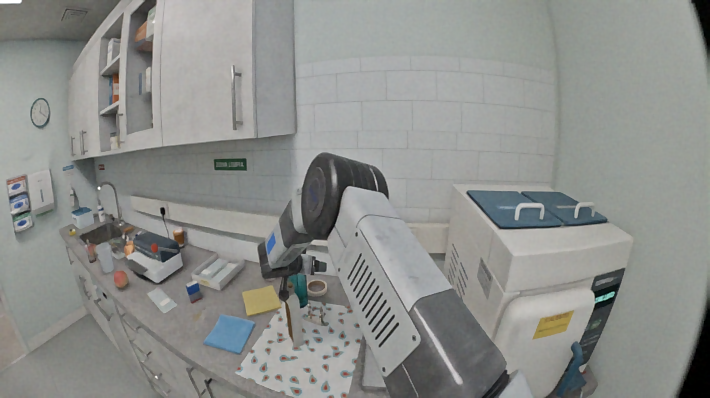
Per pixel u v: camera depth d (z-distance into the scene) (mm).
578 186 521
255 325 757
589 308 216
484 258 446
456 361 119
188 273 1038
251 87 664
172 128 797
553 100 631
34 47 803
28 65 781
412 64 808
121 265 1003
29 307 755
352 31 859
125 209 1595
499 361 113
